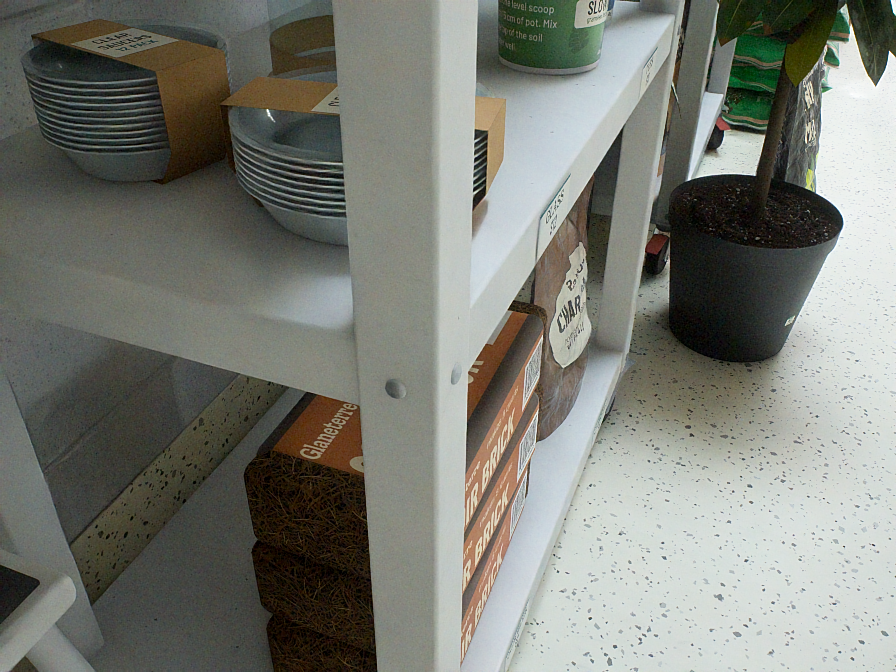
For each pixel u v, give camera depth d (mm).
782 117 1188
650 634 918
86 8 753
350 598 611
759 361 1336
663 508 1072
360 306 369
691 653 899
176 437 1026
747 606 949
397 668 514
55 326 802
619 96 669
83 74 545
